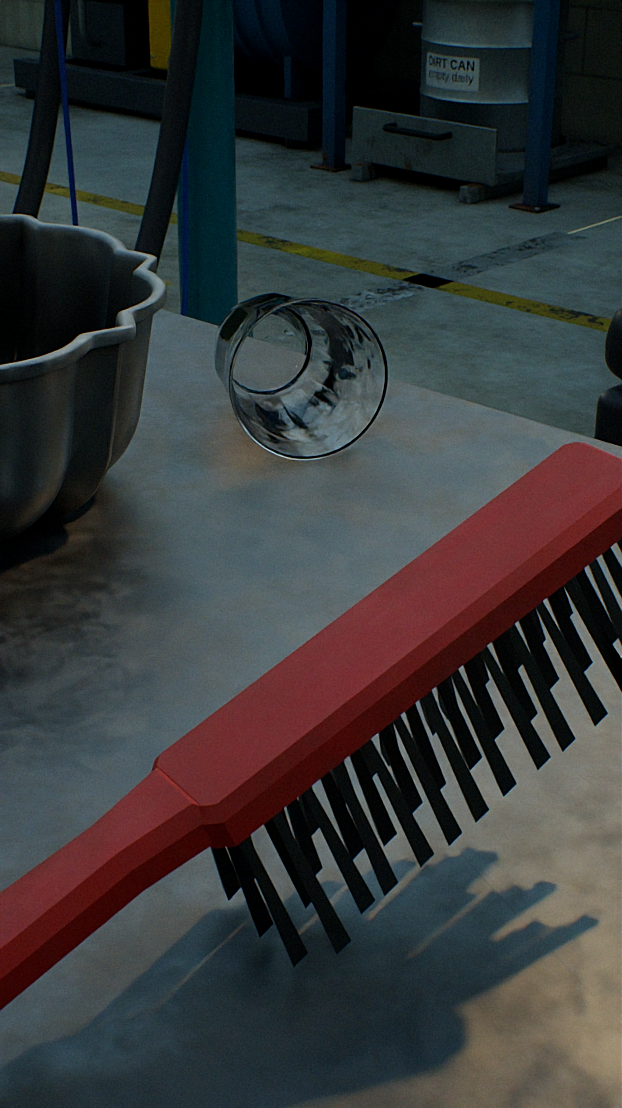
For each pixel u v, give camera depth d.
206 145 2.913
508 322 3.554
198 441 0.813
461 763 0.457
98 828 0.419
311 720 0.424
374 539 0.708
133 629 0.635
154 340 0.957
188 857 0.416
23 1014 0.439
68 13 2.843
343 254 4.057
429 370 3.274
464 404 0.858
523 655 0.458
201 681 0.599
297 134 5.157
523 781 0.538
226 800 0.413
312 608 0.650
